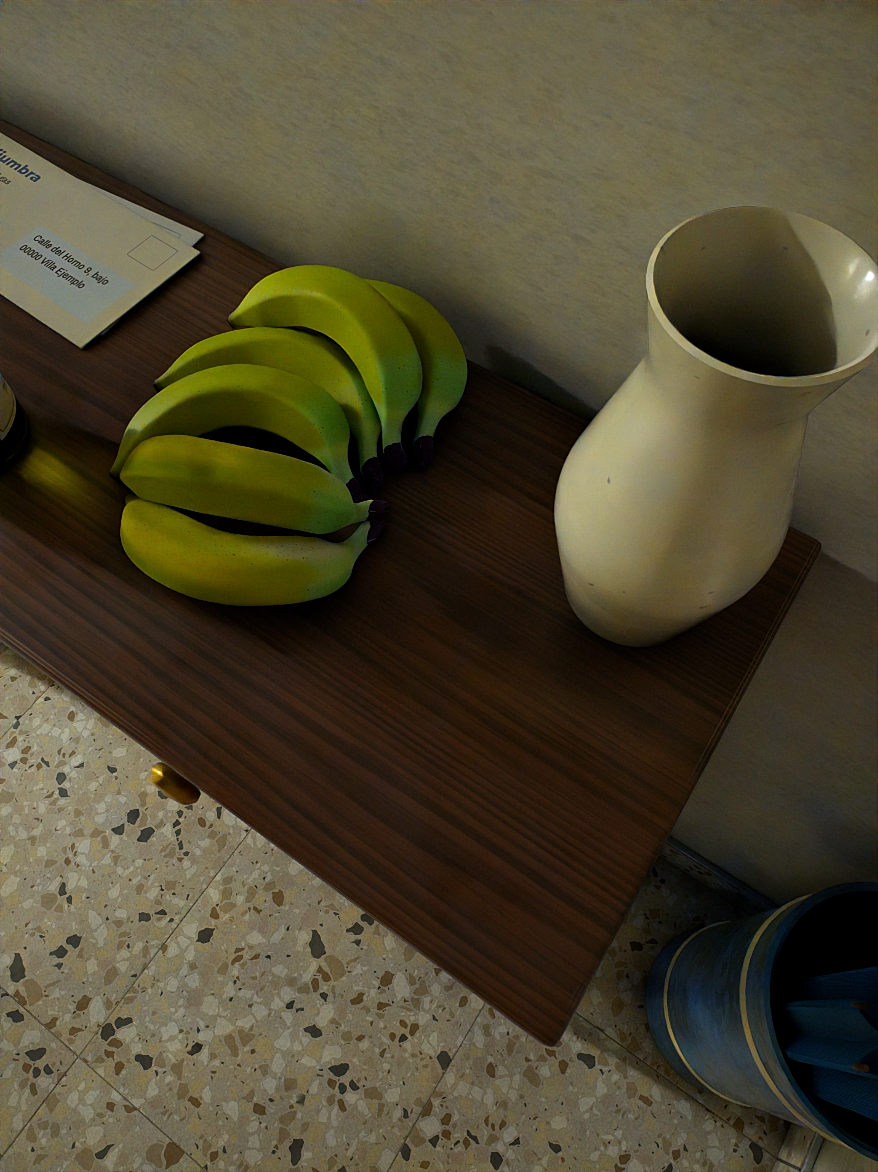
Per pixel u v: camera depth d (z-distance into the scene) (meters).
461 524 0.475
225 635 0.443
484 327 0.524
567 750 0.415
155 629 0.444
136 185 0.633
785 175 0.340
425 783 0.407
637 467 0.316
